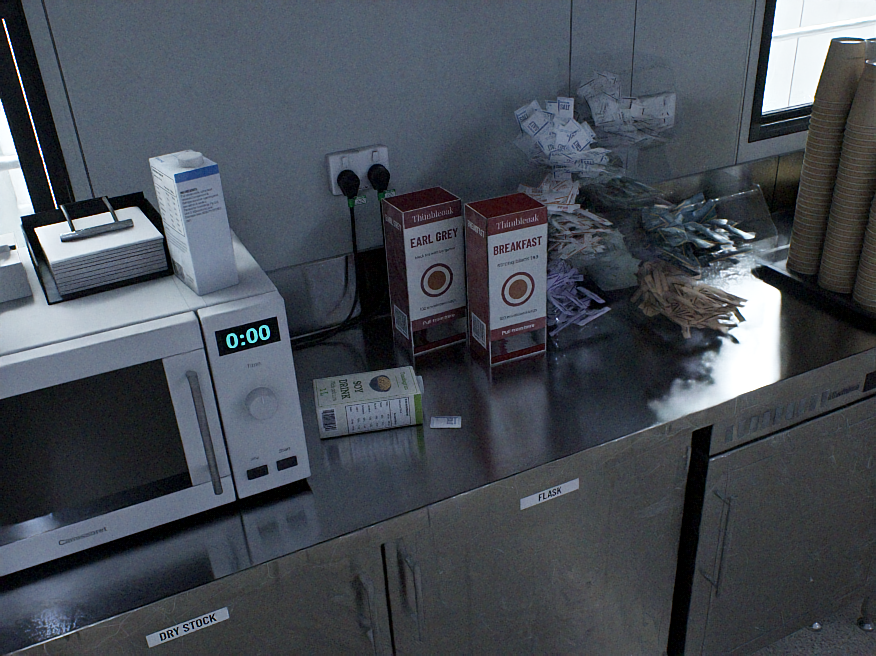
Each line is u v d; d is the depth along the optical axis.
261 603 1.207
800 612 1.852
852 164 1.612
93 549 1.184
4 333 1.078
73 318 1.105
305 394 1.506
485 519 1.333
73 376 1.051
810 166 1.719
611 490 1.436
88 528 1.150
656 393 1.451
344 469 1.312
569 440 1.347
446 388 1.499
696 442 1.504
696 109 1.899
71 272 1.153
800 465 1.608
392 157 1.628
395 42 1.535
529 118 1.538
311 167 1.567
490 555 1.373
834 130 1.663
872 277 1.623
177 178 1.064
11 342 1.056
